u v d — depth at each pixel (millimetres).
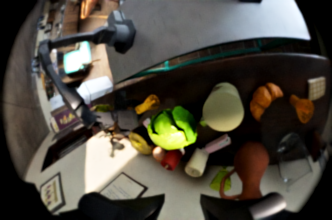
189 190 359
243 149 259
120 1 967
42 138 1576
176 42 350
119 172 545
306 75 108
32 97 1497
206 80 322
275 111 223
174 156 441
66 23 1835
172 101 422
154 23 354
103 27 313
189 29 305
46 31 1803
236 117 200
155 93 451
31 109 1254
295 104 143
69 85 3972
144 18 363
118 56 535
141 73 834
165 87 413
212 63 291
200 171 330
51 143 1270
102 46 1926
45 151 880
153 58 426
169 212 266
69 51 2217
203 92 343
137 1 334
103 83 2013
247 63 234
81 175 493
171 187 398
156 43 390
